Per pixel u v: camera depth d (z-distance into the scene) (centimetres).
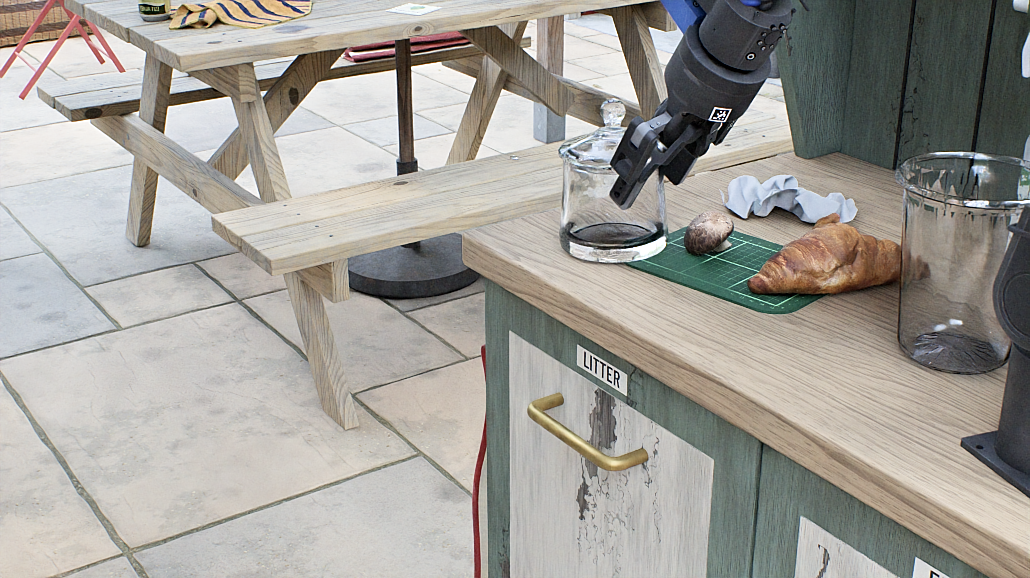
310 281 260.4
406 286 331.9
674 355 103.5
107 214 389.4
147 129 327.8
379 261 340.8
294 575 228.2
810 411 94.5
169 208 393.9
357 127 468.1
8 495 251.5
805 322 108.0
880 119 143.2
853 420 93.3
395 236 255.3
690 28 106.3
